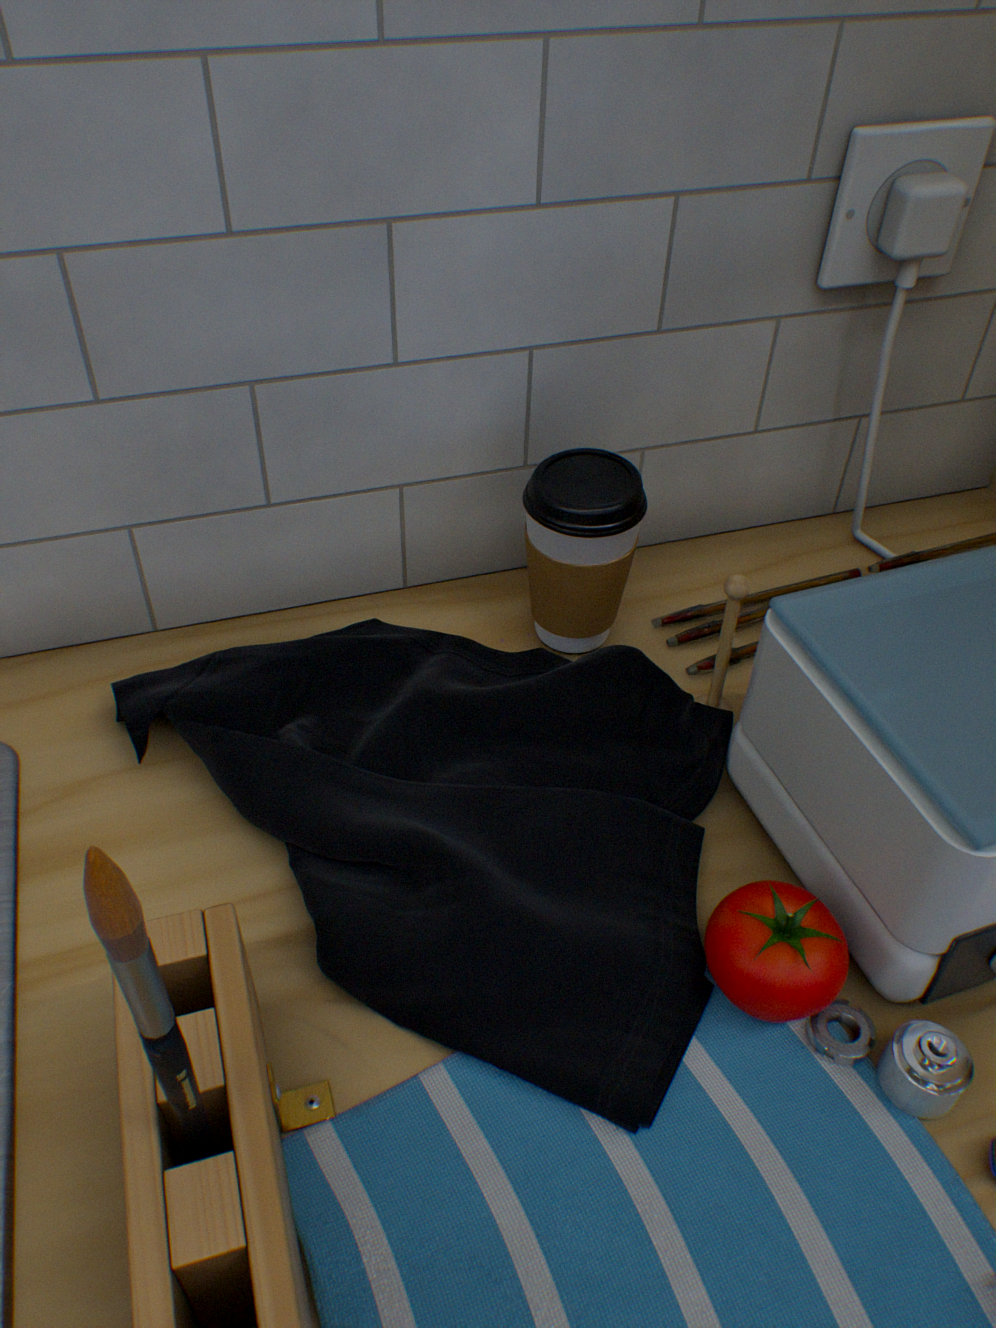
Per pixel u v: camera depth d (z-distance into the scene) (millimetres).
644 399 629
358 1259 389
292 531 616
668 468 669
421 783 537
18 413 524
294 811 507
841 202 574
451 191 515
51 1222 397
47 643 617
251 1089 358
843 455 706
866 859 443
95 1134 421
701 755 560
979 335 673
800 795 481
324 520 618
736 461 682
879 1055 453
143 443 553
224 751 527
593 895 483
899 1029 438
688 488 685
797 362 644
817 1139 425
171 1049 307
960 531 729
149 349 522
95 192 469
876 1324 378
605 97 508
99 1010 459
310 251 514
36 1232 394
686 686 612
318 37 456
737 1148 422
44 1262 387
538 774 556
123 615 620
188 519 591
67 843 522
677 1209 405
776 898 450
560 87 499
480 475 630
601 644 631
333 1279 383
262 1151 344
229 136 470
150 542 593
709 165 546
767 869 521
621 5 483
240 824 533
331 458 592
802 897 454
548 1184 410
